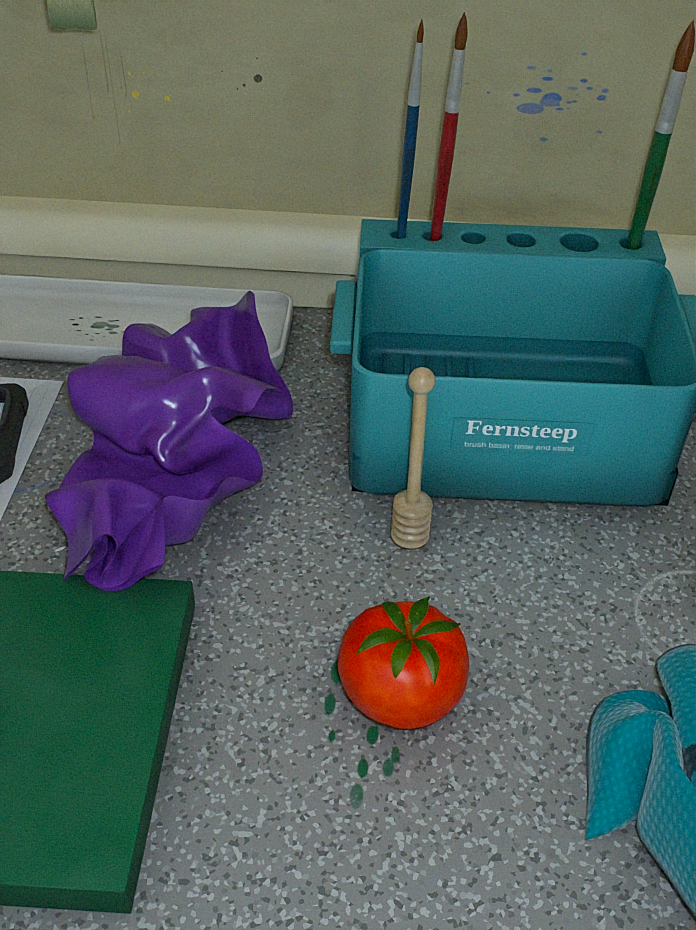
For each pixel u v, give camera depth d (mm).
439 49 605
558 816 429
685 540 546
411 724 440
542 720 463
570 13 586
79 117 653
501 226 615
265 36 609
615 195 659
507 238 609
